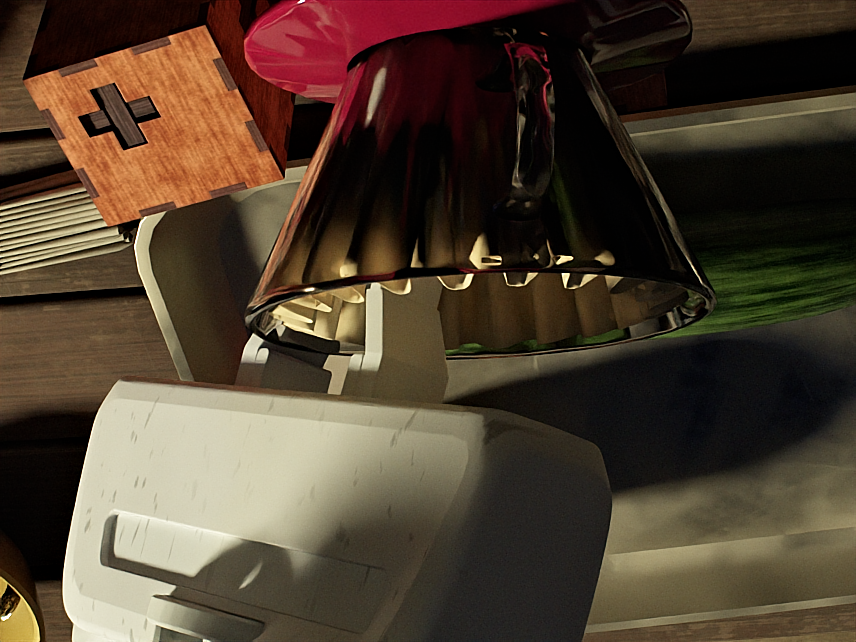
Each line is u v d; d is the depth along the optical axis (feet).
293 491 1.652
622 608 2.719
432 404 1.547
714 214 2.248
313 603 1.595
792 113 2.224
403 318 1.693
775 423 2.551
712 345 2.464
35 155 2.306
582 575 1.502
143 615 1.784
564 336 1.797
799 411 2.535
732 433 2.565
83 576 1.899
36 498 2.696
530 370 2.501
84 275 2.427
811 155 2.265
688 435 2.569
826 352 2.466
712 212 2.255
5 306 2.469
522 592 1.473
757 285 2.217
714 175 2.289
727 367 2.488
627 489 2.639
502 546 1.459
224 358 2.478
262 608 1.638
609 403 2.535
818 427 2.553
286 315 1.648
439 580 1.442
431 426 1.527
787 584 2.688
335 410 1.641
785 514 2.664
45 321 2.479
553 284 1.791
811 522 2.673
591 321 1.760
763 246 2.211
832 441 2.570
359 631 1.535
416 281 1.718
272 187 2.320
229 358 2.482
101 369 2.530
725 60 2.189
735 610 2.691
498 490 1.454
